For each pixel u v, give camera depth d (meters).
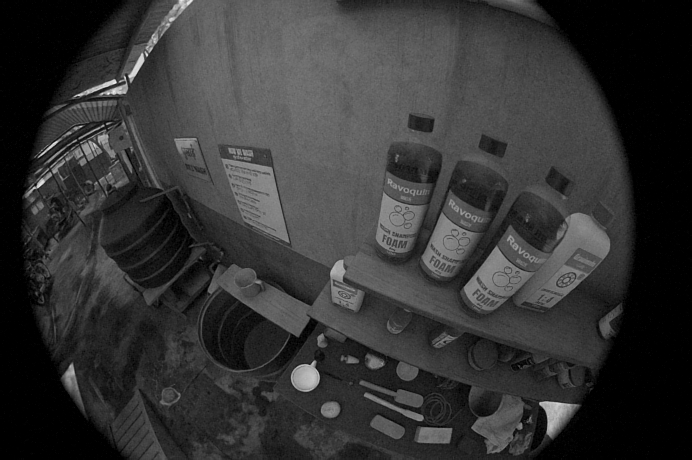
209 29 0.319
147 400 0.931
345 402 0.633
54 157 2.284
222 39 0.333
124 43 0.438
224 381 1.259
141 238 1.049
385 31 0.211
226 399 1.140
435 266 0.281
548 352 0.166
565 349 0.152
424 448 0.428
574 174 0.160
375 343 0.526
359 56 0.261
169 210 1.321
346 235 0.581
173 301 1.631
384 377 0.704
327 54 0.282
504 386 0.337
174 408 0.964
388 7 0.178
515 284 0.175
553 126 0.153
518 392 0.303
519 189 0.248
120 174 5.509
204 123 0.601
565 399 0.191
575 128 0.125
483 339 0.439
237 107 0.475
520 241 0.153
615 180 0.096
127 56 0.562
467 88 0.210
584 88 0.079
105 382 0.866
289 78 0.350
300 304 0.944
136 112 0.985
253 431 0.963
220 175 0.768
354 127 0.362
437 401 0.580
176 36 0.367
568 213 0.196
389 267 0.344
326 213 0.567
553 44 0.077
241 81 0.408
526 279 0.165
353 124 0.359
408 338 0.526
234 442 0.863
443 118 0.264
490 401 0.499
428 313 0.276
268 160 0.545
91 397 0.636
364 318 0.590
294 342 0.950
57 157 2.663
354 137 0.377
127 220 0.965
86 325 1.278
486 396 0.529
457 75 0.206
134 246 1.009
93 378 0.820
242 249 1.200
